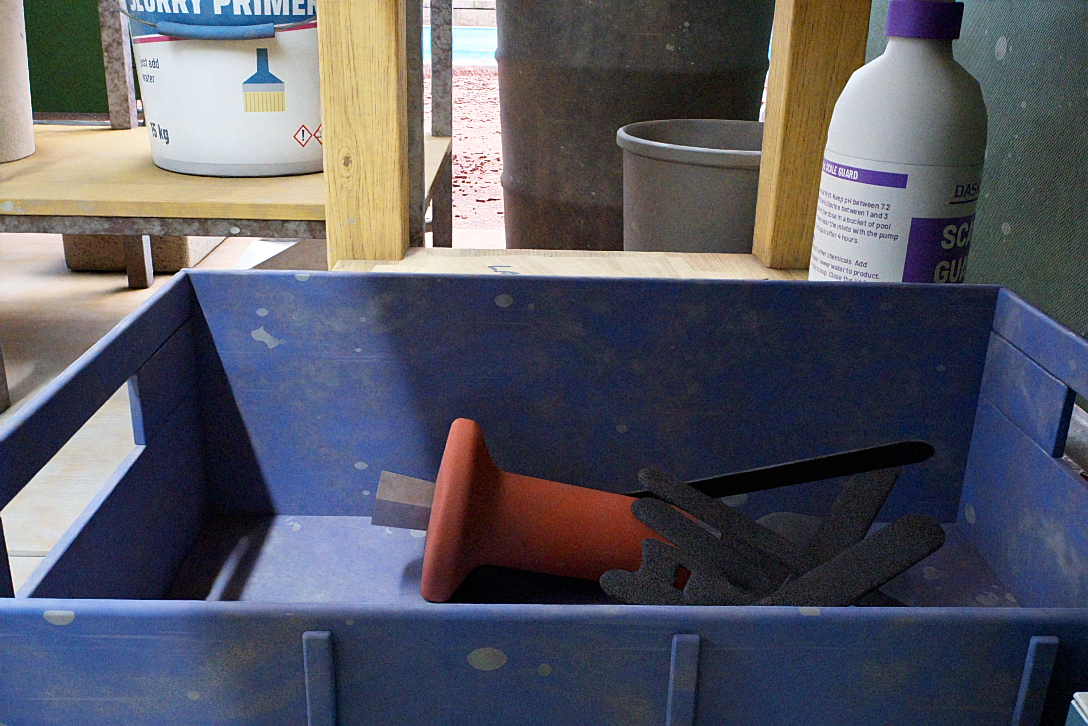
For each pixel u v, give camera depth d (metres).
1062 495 0.402
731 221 1.087
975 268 1.049
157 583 0.414
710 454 0.484
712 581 0.372
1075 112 0.868
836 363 0.470
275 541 0.467
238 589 0.430
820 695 0.222
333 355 0.463
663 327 0.462
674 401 0.475
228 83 1.134
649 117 1.344
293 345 0.461
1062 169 0.887
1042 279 0.916
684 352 0.467
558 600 0.429
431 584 0.396
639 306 0.459
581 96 1.349
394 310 0.457
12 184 1.115
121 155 1.301
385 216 0.962
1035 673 0.219
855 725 0.225
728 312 0.461
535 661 0.218
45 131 1.473
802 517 0.476
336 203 0.957
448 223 1.569
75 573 0.335
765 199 0.998
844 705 0.223
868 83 0.565
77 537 0.336
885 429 0.482
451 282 0.453
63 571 0.326
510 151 1.471
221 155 1.166
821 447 0.484
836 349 0.468
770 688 0.221
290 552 0.458
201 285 0.450
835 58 0.924
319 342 0.461
